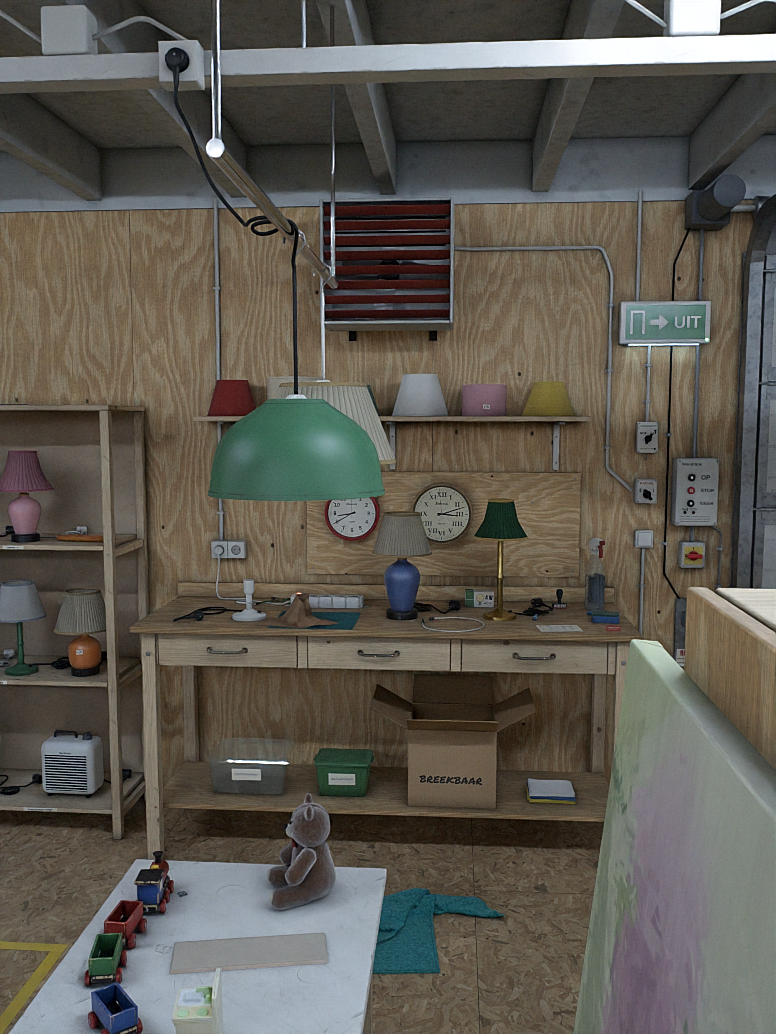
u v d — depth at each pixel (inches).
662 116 131.56
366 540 150.69
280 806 135.66
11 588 142.14
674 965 17.08
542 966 109.31
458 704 152.94
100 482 152.65
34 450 152.93
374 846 140.46
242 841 142.09
